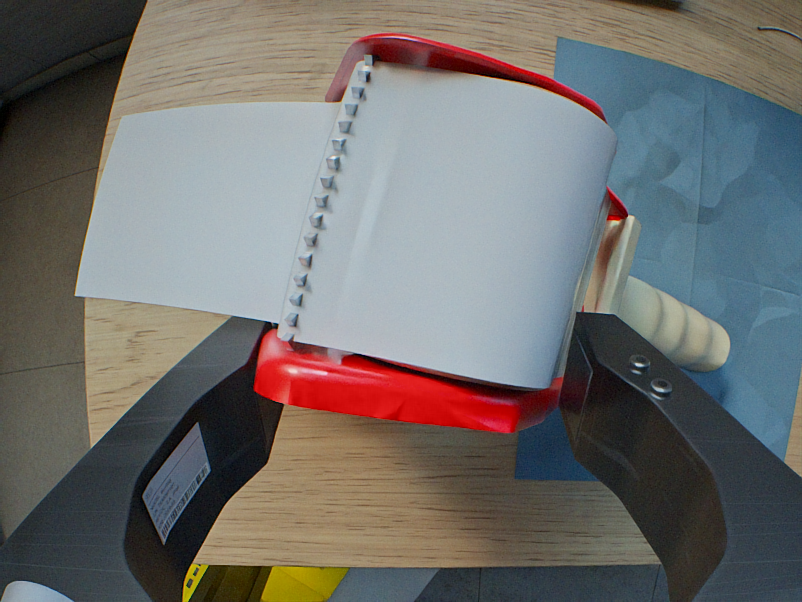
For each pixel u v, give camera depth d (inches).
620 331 4.42
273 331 4.05
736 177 9.76
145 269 8.25
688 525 3.68
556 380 5.49
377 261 3.25
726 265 10.50
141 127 6.98
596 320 4.50
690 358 8.92
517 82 2.67
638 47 8.33
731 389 11.58
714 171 9.65
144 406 3.20
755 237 10.35
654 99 8.85
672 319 7.99
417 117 2.94
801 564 2.90
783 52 8.60
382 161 8.57
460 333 3.20
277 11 6.65
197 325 8.95
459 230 2.99
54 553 2.31
